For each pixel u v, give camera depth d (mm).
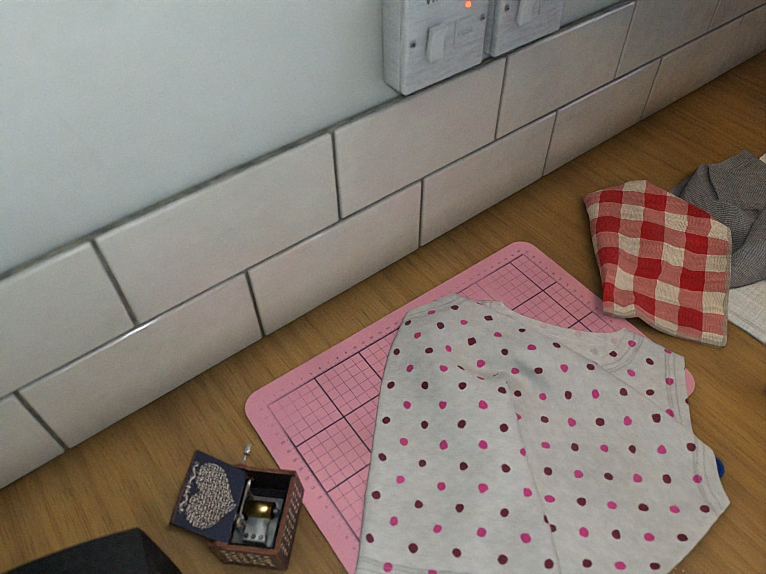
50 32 321
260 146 459
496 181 687
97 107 363
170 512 485
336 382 560
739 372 564
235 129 436
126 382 512
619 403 525
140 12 344
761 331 591
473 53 499
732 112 846
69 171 376
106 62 350
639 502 482
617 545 460
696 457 491
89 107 360
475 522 460
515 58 571
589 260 661
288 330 604
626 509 478
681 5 704
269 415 539
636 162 773
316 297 608
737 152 785
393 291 635
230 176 451
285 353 586
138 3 340
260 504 467
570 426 525
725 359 574
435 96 534
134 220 421
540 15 522
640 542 461
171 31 363
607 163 772
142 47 358
